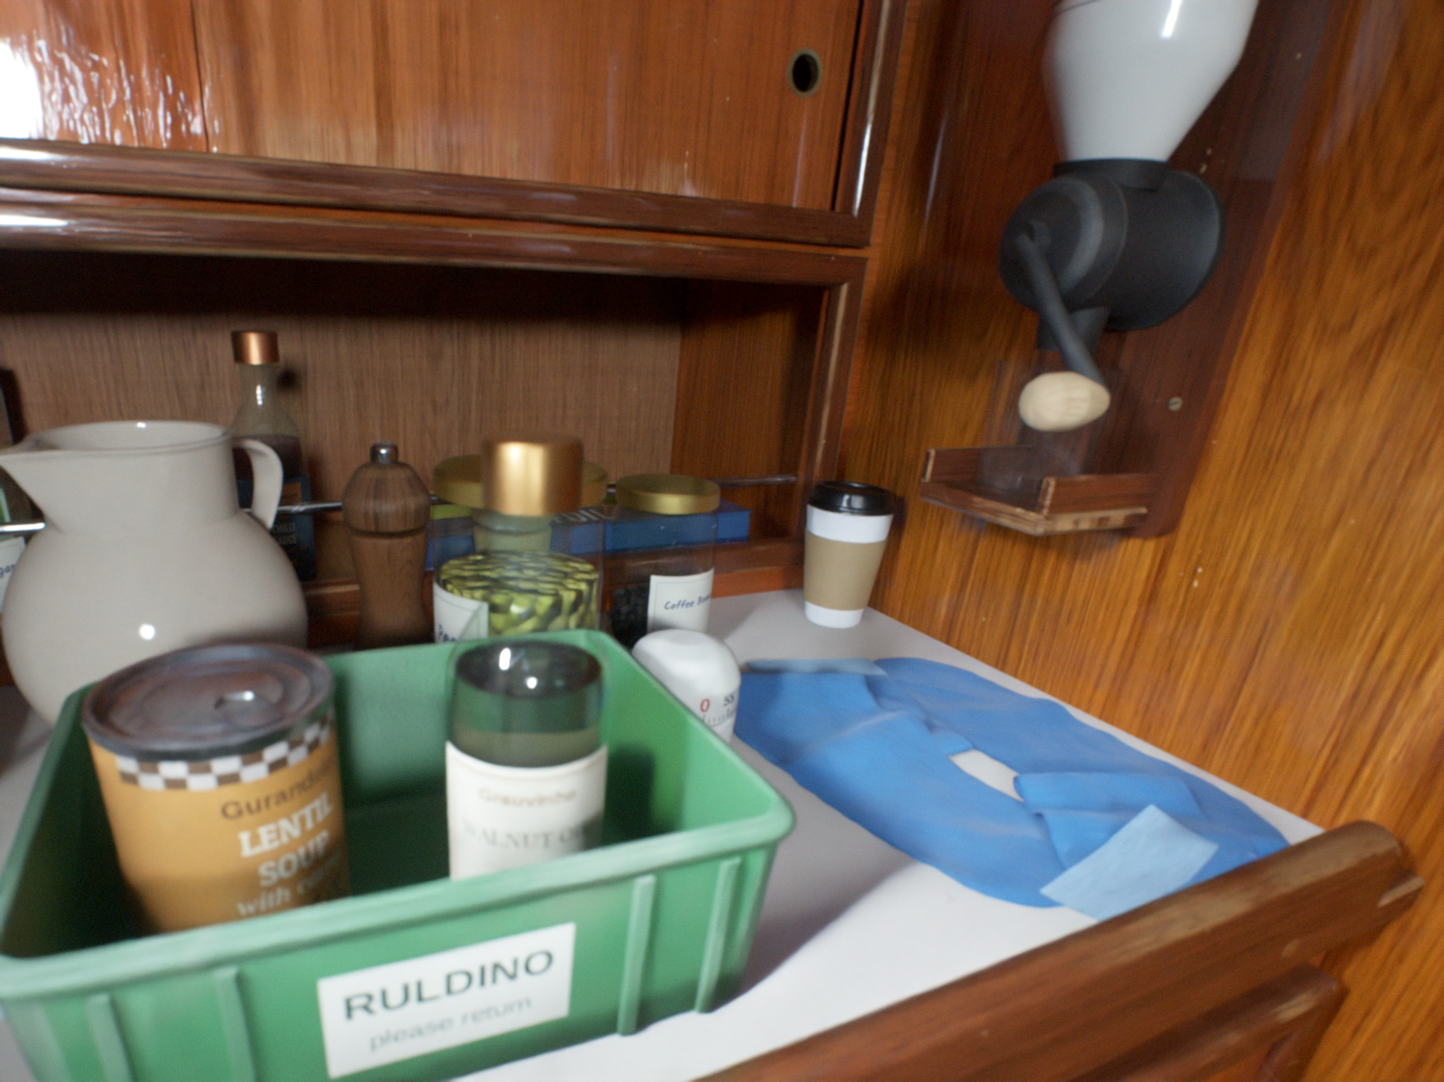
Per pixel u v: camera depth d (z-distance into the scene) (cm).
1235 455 43.9
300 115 47.9
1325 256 39.1
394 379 81.1
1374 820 40.4
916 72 58.7
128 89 43.5
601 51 53.0
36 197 42.5
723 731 45.6
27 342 68.1
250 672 29.0
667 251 55.8
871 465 68.4
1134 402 47.0
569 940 25.6
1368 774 40.4
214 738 24.9
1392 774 39.5
